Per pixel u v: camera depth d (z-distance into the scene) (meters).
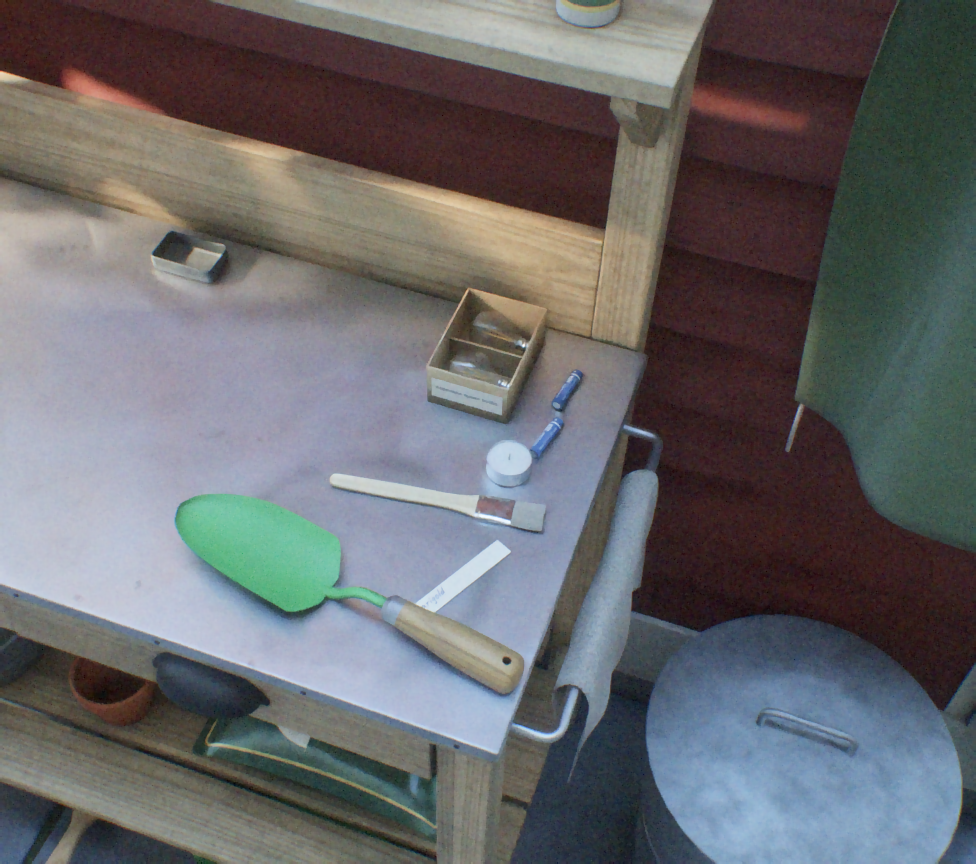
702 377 1.251
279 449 1.043
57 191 1.257
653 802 1.298
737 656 1.319
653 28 0.817
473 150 1.142
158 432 1.051
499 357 1.083
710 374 1.245
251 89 1.184
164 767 1.414
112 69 1.227
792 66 0.969
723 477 1.346
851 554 1.370
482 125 1.121
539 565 0.973
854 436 1.101
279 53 1.135
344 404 1.076
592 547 1.375
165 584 0.955
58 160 1.223
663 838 1.297
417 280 1.168
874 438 1.062
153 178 1.193
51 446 1.039
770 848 1.190
